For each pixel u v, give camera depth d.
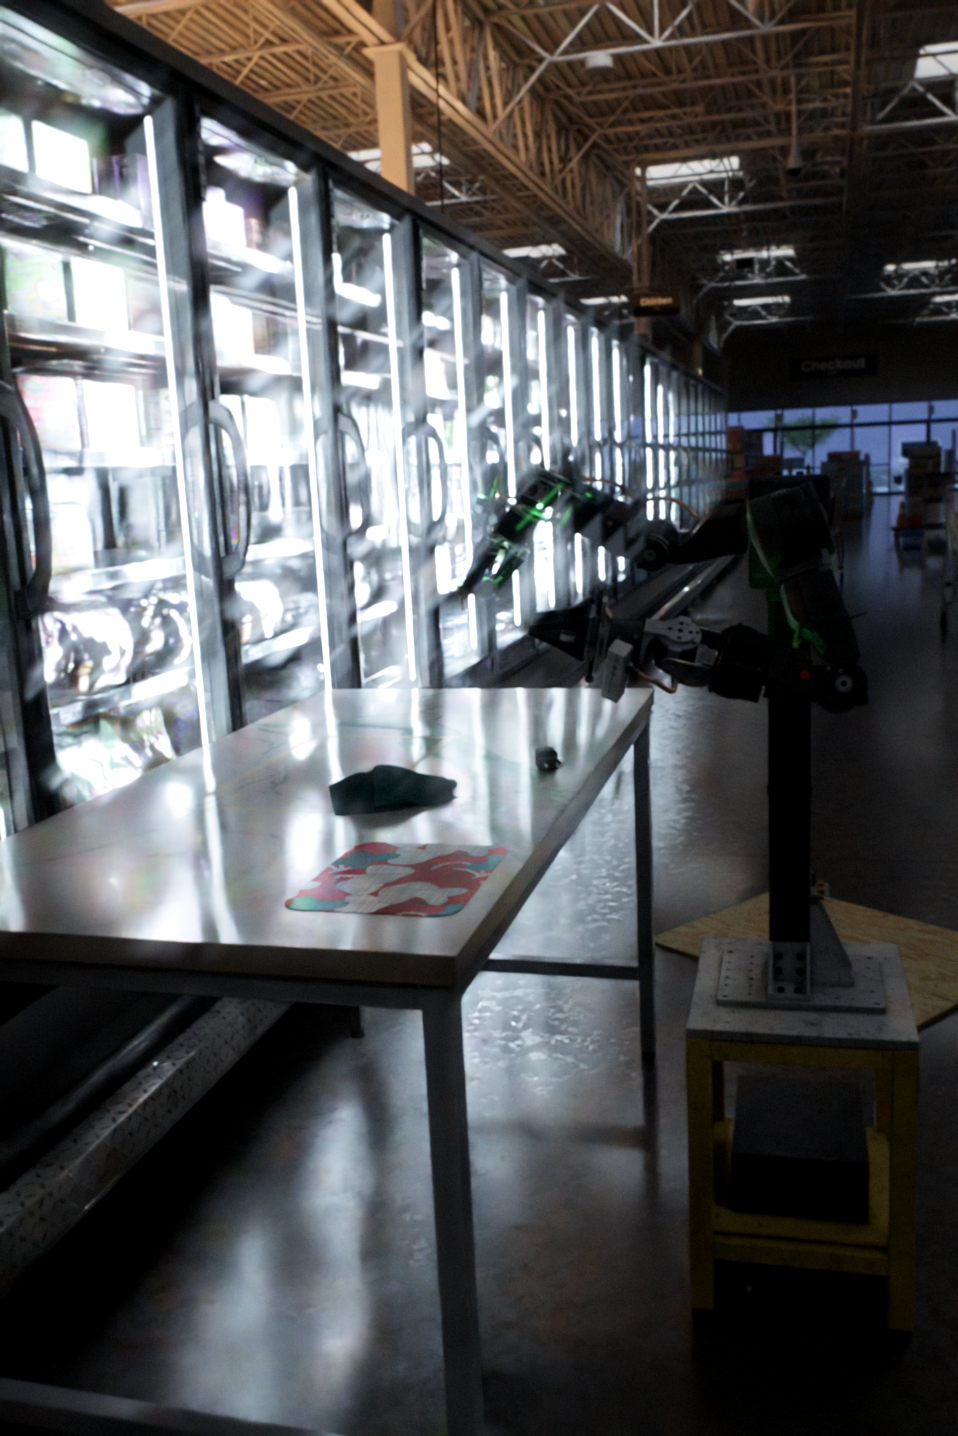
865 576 13.442
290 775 1.977
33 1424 1.477
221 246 3.161
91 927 1.327
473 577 2.095
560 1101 2.560
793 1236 1.835
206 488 2.837
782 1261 1.830
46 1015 2.204
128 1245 2.141
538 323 6.027
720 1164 2.027
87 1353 1.875
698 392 13.080
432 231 4.381
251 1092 2.663
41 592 2.128
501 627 5.378
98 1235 2.174
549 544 6.287
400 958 1.215
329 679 3.703
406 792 1.755
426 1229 2.145
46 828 1.733
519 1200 2.218
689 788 4.990
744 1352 1.808
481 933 1.289
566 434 6.490
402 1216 2.187
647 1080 2.630
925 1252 2.014
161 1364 1.844
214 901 1.391
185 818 1.750
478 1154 2.375
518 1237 2.110
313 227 3.407
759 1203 1.882
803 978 1.886
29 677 2.188
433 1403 1.739
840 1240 1.819
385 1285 2.001
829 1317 1.873
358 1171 2.337
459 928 1.271
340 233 3.594
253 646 3.068
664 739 5.908
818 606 1.598
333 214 3.487
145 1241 2.150
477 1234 2.124
